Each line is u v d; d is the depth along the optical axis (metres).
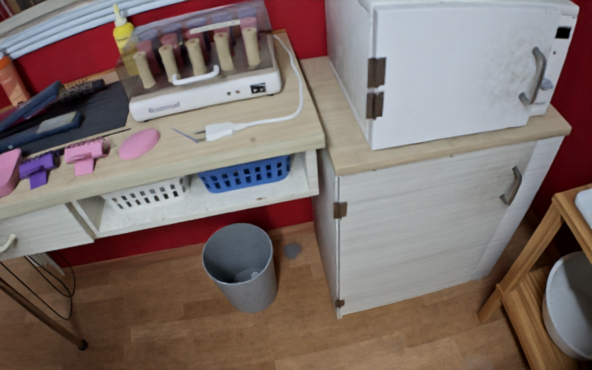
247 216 1.315
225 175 0.749
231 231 1.182
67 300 1.282
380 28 0.463
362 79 0.588
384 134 0.610
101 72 0.793
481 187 0.770
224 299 1.271
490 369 1.029
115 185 0.561
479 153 0.684
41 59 0.719
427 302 1.208
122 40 0.683
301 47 0.877
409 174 0.689
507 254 1.293
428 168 0.687
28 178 0.568
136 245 1.314
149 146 0.576
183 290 1.301
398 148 0.655
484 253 1.028
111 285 1.324
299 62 0.870
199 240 1.364
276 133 0.579
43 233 0.620
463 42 0.497
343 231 0.784
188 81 0.553
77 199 0.563
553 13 0.469
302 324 1.196
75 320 1.225
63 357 1.124
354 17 0.546
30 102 0.572
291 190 0.716
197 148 0.571
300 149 0.589
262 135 0.578
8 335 1.169
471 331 1.122
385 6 0.455
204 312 1.241
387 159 0.641
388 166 0.654
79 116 0.641
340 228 0.774
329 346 1.141
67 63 0.752
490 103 0.599
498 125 0.644
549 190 1.229
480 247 0.990
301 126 0.586
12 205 0.534
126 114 0.652
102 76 0.777
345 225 0.770
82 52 0.744
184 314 1.239
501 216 0.887
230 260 1.263
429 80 0.542
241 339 1.173
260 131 0.585
